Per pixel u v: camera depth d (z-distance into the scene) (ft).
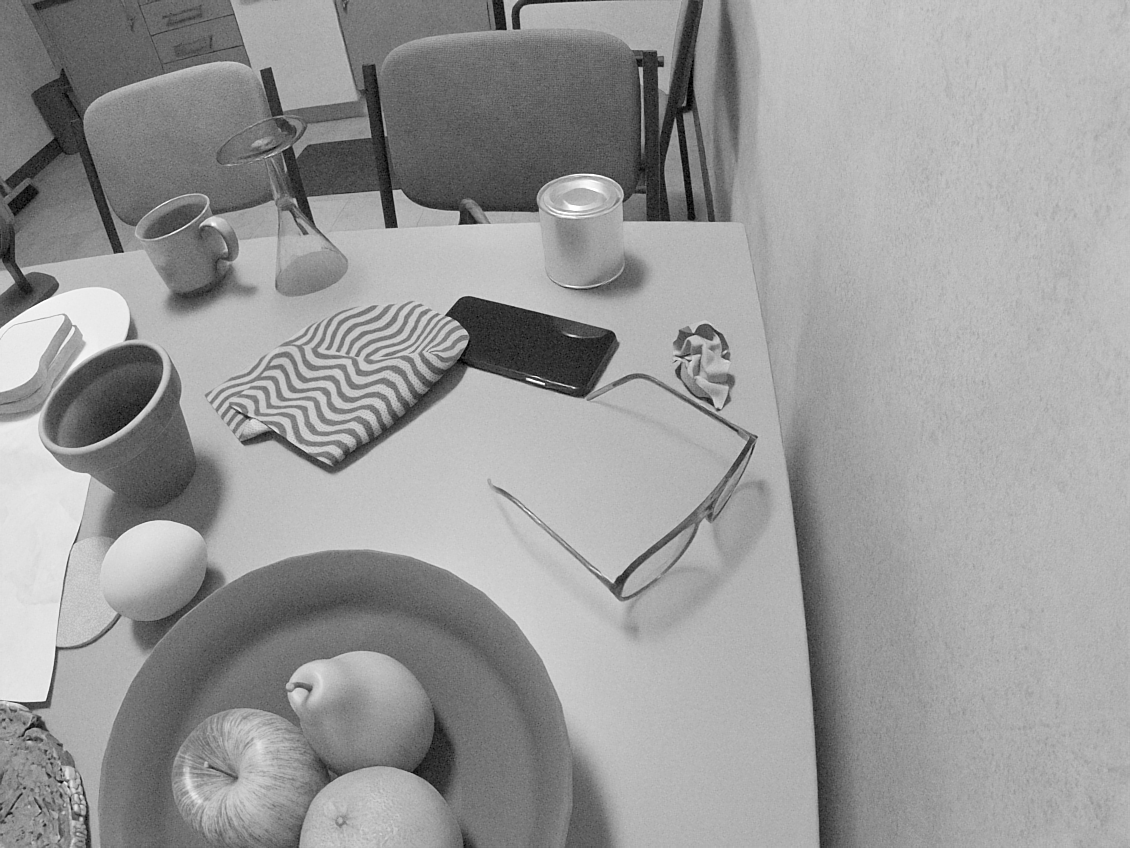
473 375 1.775
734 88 4.354
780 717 1.129
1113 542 0.715
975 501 1.144
